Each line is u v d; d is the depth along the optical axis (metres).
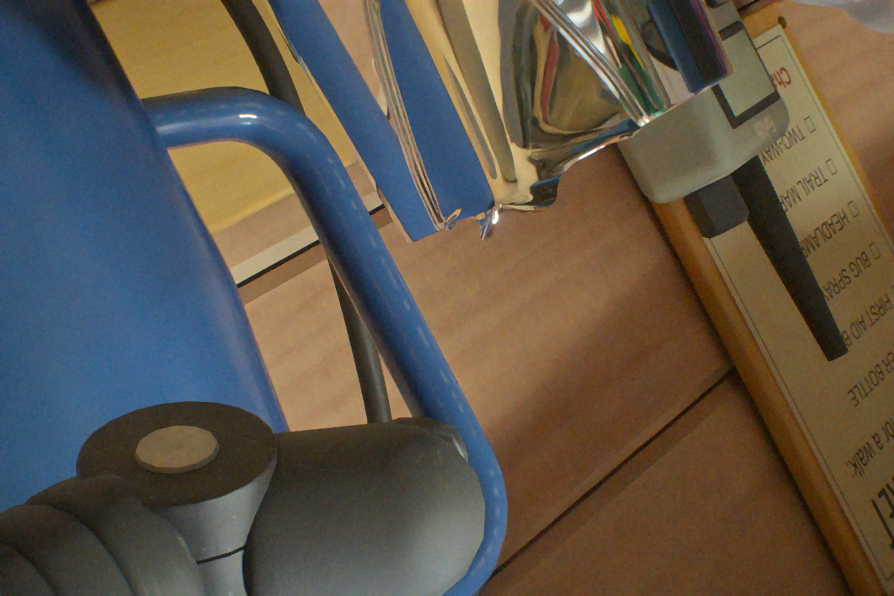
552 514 0.867
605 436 0.905
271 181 0.779
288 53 0.810
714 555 0.931
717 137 0.754
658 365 0.950
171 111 0.525
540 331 0.898
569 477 0.878
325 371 0.797
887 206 1.151
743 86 0.773
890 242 1.113
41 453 0.443
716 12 0.781
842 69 1.168
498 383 0.866
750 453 0.978
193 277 0.471
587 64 0.415
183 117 0.527
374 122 0.428
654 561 0.900
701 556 0.924
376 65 0.421
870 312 1.073
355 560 0.254
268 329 0.783
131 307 0.455
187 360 0.462
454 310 0.862
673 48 0.423
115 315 0.452
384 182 0.435
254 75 0.792
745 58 0.782
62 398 0.445
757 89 0.780
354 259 0.545
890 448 1.042
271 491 0.253
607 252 0.952
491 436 0.852
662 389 0.946
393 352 0.547
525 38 0.410
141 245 0.462
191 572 0.248
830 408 1.015
